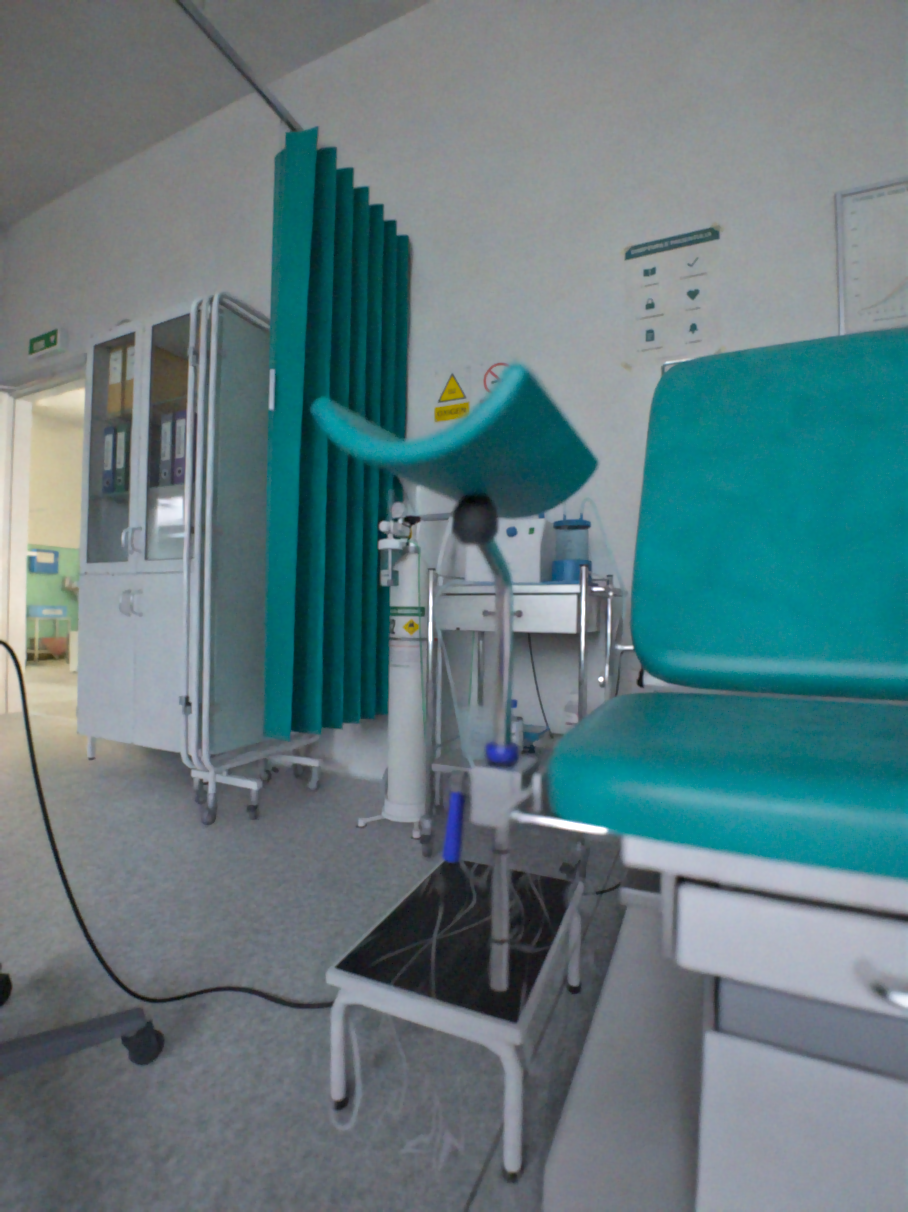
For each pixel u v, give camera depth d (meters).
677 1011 0.810
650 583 0.946
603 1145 0.596
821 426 1.019
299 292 1.624
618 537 1.835
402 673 1.760
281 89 2.498
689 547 0.960
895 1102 0.431
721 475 1.032
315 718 1.694
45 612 6.887
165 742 2.174
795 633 0.804
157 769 2.326
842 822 0.341
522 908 0.898
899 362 1.051
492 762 0.557
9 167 2.996
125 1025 0.770
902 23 1.505
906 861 0.328
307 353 1.723
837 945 0.347
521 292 1.989
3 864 1.417
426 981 0.712
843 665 0.756
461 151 2.100
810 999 0.473
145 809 1.854
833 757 0.409
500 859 0.539
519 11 2.006
